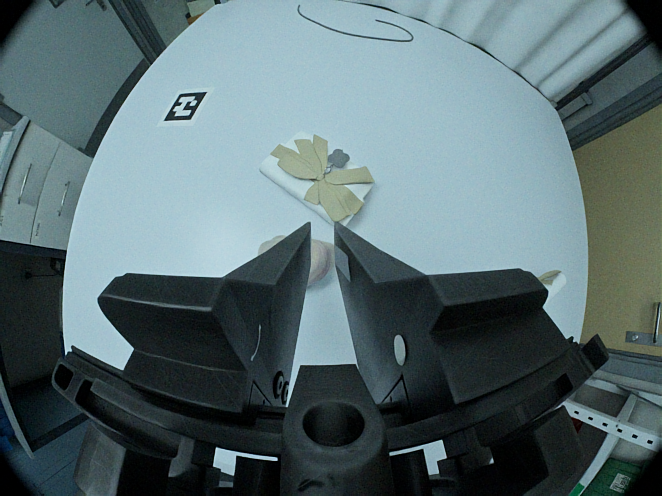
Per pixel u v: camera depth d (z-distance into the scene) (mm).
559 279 173
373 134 241
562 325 240
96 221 198
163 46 921
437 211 236
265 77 242
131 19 474
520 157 267
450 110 260
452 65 282
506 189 253
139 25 573
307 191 199
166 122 223
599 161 388
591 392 259
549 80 276
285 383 58
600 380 236
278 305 51
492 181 251
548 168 276
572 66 174
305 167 191
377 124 244
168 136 221
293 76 245
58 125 431
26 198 233
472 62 295
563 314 242
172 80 233
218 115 229
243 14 266
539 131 290
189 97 230
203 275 207
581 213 280
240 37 253
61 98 359
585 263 265
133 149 215
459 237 235
